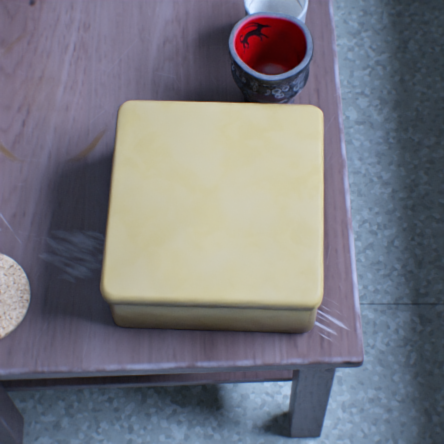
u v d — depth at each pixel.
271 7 1.226
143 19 1.253
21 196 1.157
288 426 1.409
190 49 1.234
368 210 1.542
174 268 1.019
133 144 1.078
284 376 1.310
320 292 1.007
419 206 1.543
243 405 1.423
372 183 1.560
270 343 1.080
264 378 1.310
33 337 1.088
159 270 1.019
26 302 1.098
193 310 1.035
